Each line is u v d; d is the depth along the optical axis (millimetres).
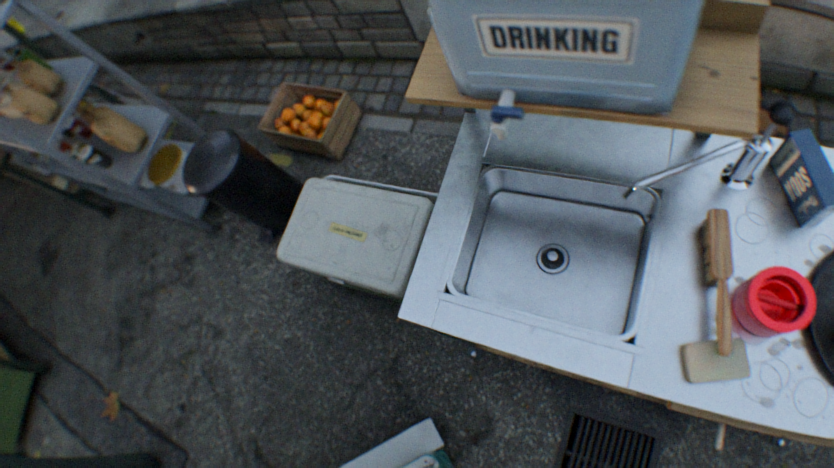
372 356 1708
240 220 2221
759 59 1429
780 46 1330
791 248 670
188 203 2178
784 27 1250
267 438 1736
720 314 629
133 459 1773
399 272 1335
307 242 1499
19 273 2897
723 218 674
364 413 1636
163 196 2276
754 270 682
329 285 1894
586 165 856
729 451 1187
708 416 680
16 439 2168
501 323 804
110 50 3220
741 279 685
